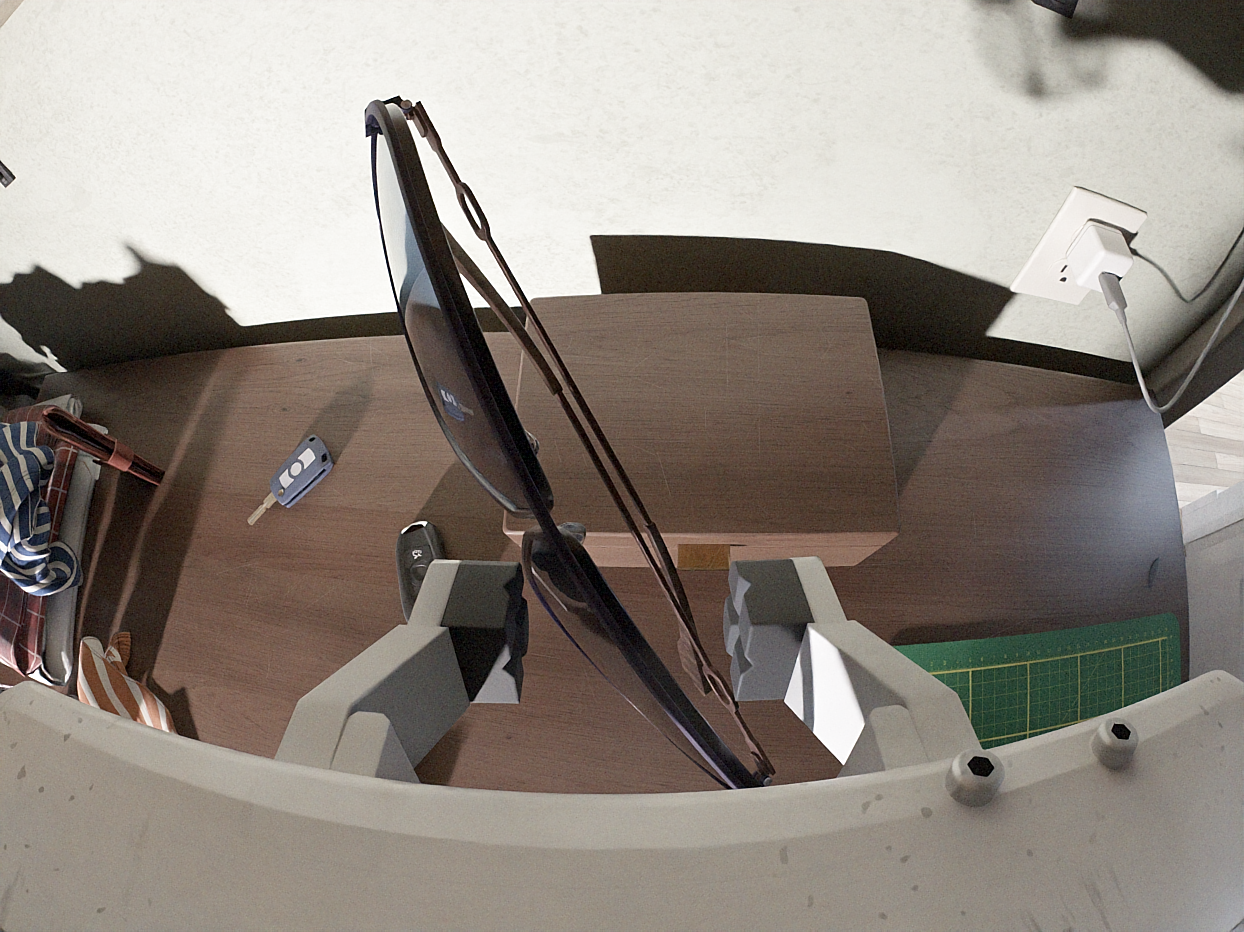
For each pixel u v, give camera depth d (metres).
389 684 0.070
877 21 0.193
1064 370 0.438
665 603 0.371
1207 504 1.003
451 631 0.080
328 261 0.407
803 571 0.089
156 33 0.175
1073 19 0.146
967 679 0.330
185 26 0.179
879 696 0.069
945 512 0.370
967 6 0.168
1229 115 0.135
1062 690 0.316
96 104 0.205
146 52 0.185
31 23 0.113
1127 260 0.248
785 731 0.337
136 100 0.217
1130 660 0.312
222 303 0.457
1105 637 0.321
